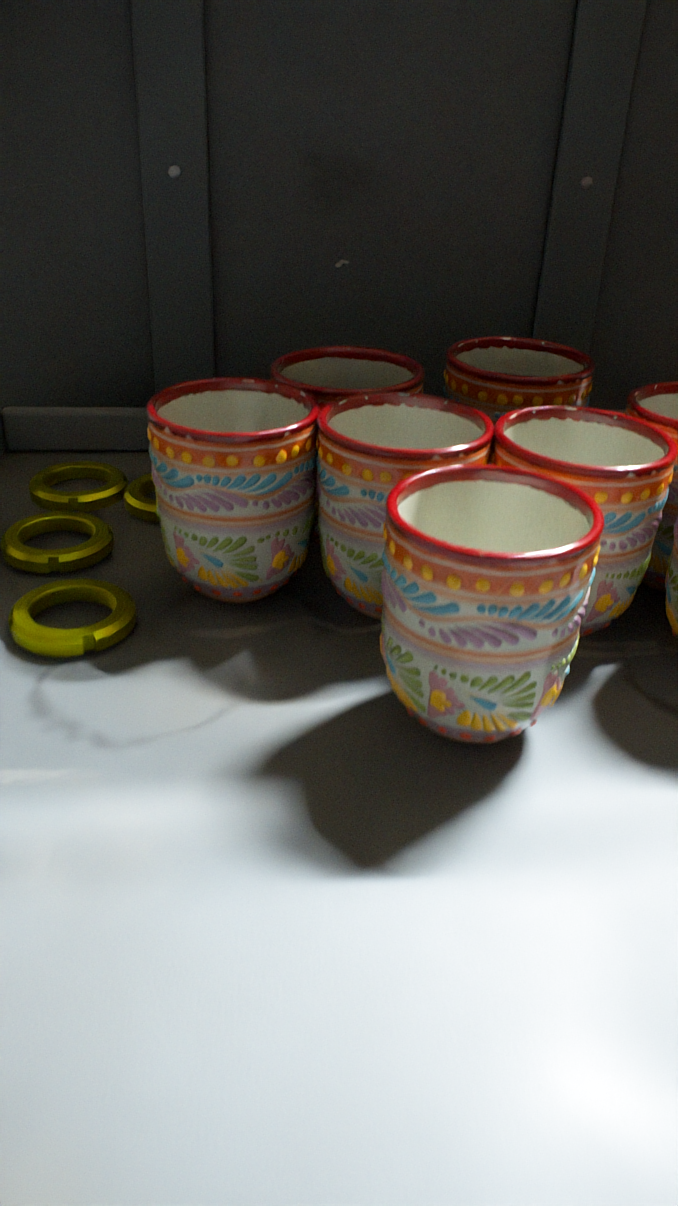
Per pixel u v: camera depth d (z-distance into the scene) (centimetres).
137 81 62.2
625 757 41.0
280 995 30.4
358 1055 28.7
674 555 45.2
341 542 46.5
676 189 69.1
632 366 75.5
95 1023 29.3
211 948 31.8
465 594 35.4
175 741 40.8
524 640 36.3
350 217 68.1
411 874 34.9
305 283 70.1
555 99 65.5
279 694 43.9
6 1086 27.5
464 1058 28.8
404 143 66.0
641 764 40.6
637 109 66.3
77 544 55.6
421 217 68.5
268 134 65.0
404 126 65.5
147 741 40.7
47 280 68.4
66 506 58.9
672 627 46.6
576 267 70.6
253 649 47.0
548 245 69.6
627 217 69.8
